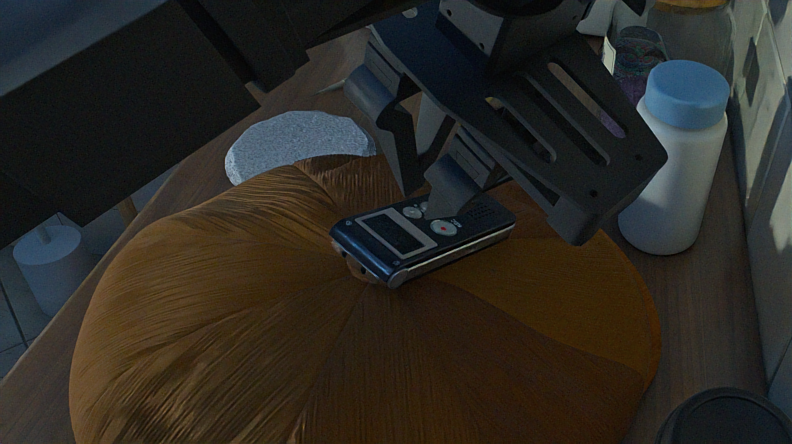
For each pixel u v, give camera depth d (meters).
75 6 0.111
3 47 0.106
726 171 0.589
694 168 0.452
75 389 0.299
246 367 0.289
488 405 0.310
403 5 0.160
